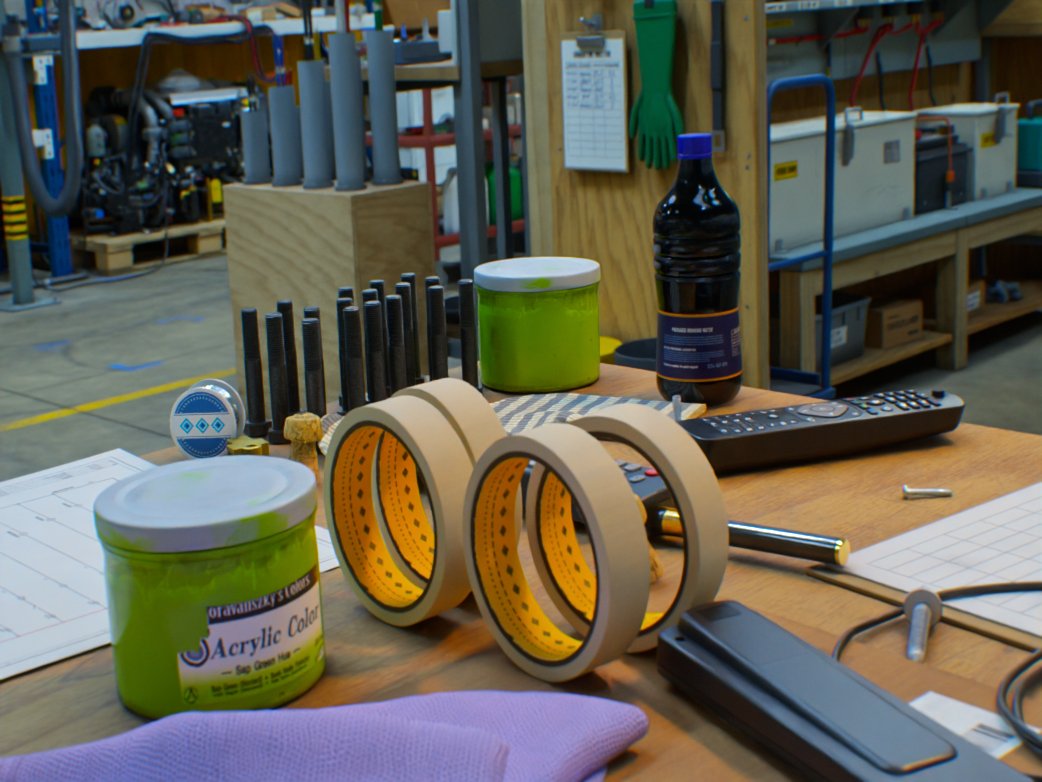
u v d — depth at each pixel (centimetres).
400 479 80.7
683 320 108.4
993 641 68.9
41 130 738.1
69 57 635.3
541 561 70.9
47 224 750.7
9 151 675.8
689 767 58.5
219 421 102.7
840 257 427.5
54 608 78.9
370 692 67.5
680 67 383.6
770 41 463.2
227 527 63.7
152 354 574.4
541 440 64.4
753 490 91.4
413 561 79.1
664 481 65.8
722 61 372.4
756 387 382.9
